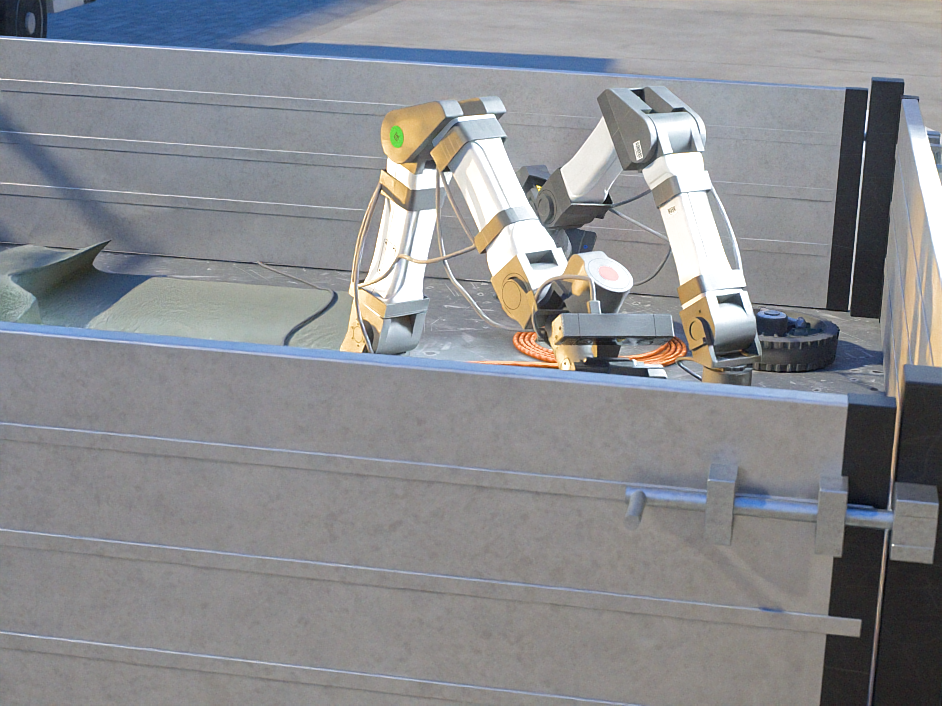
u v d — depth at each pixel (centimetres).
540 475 146.9
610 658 150.0
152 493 153.6
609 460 145.9
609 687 150.7
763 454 143.6
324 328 288.7
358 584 152.3
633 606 148.3
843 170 309.6
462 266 325.4
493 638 151.4
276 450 150.3
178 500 153.3
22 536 156.3
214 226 331.6
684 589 147.5
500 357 282.1
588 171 264.8
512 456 147.2
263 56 322.4
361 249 229.6
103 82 328.6
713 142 312.4
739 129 310.9
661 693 150.0
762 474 144.0
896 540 139.6
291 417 149.7
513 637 151.1
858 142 308.1
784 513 142.0
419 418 147.8
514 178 219.7
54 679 159.5
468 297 221.2
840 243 312.7
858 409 141.3
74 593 157.1
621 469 145.9
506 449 147.2
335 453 149.8
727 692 149.0
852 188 310.1
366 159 323.5
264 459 150.7
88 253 308.9
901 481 142.5
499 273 216.7
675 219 249.2
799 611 146.2
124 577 155.9
